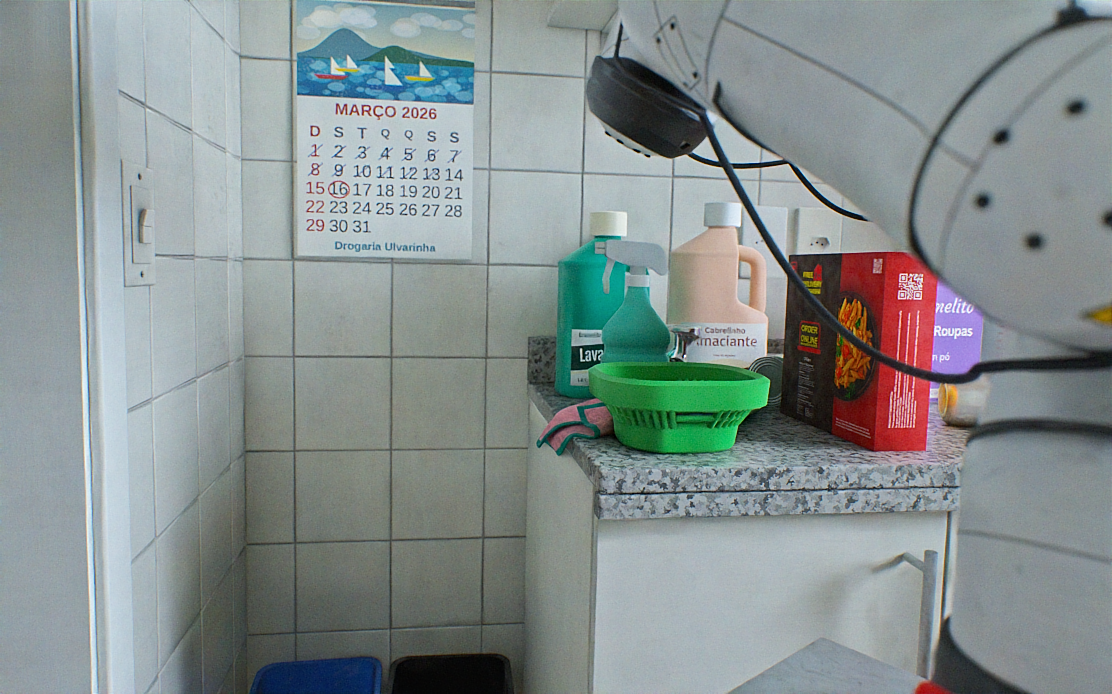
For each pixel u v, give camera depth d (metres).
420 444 1.231
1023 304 0.237
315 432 1.206
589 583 0.761
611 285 1.075
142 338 0.766
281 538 1.213
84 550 0.646
